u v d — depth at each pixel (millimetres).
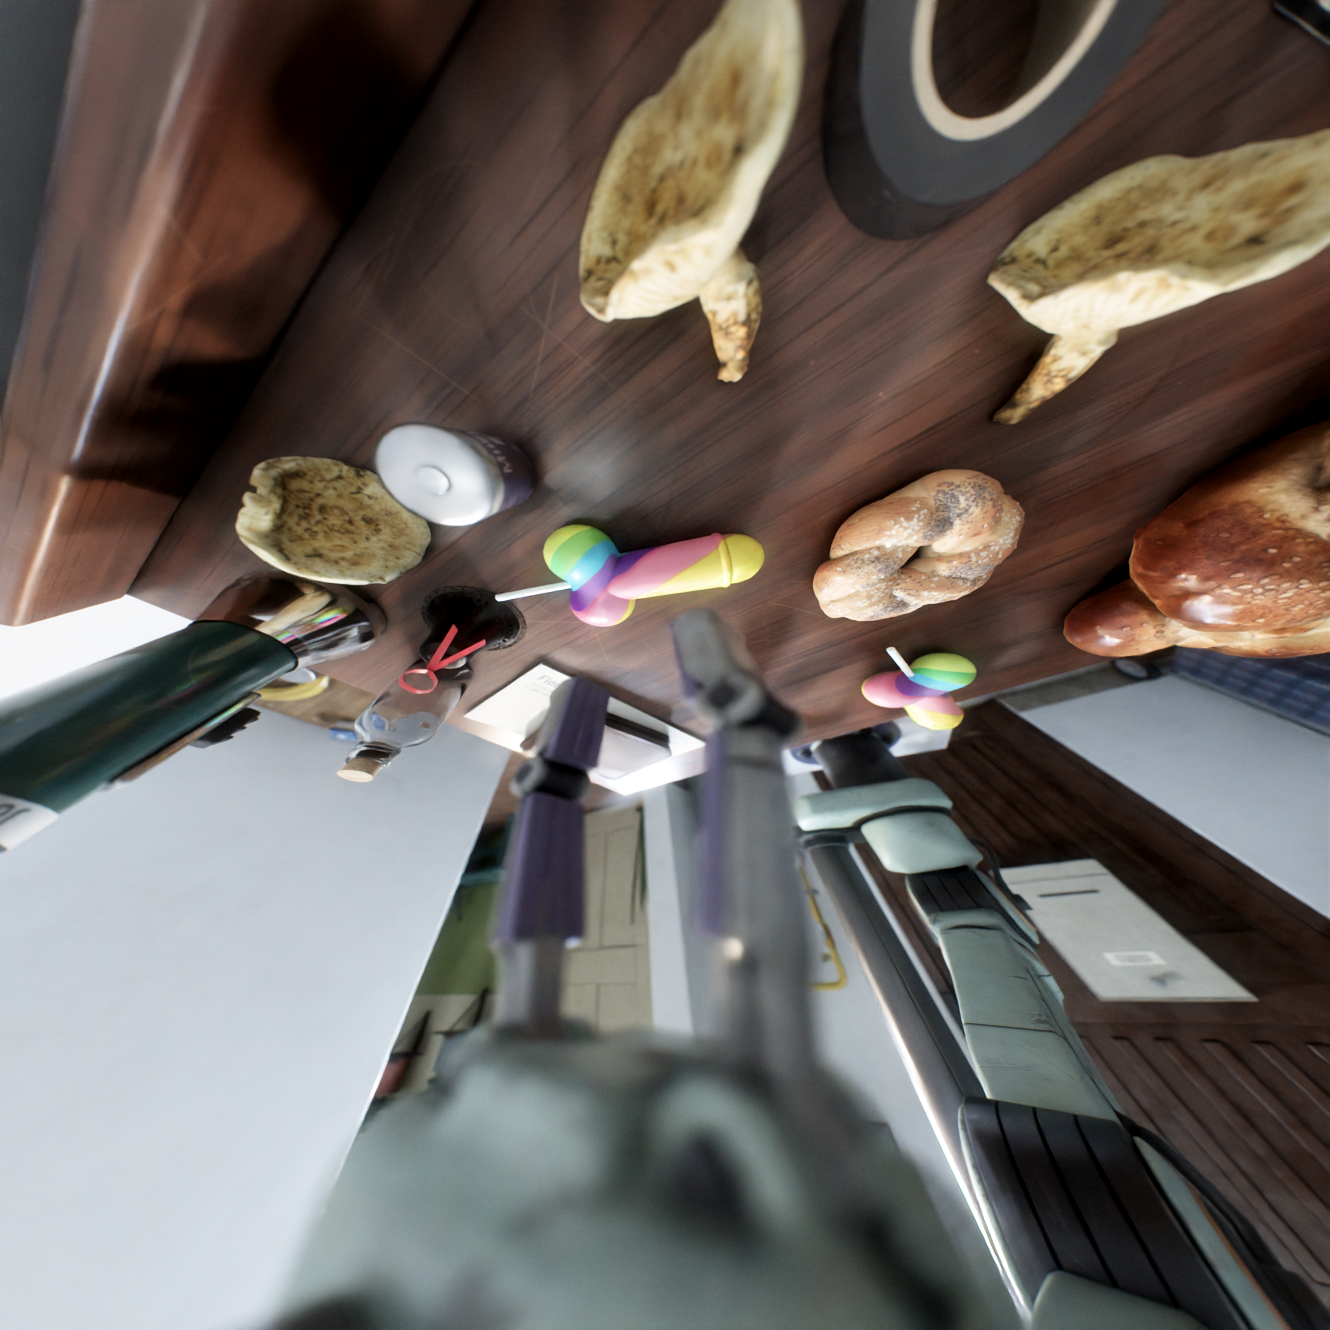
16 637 200
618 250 96
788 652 233
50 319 82
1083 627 199
